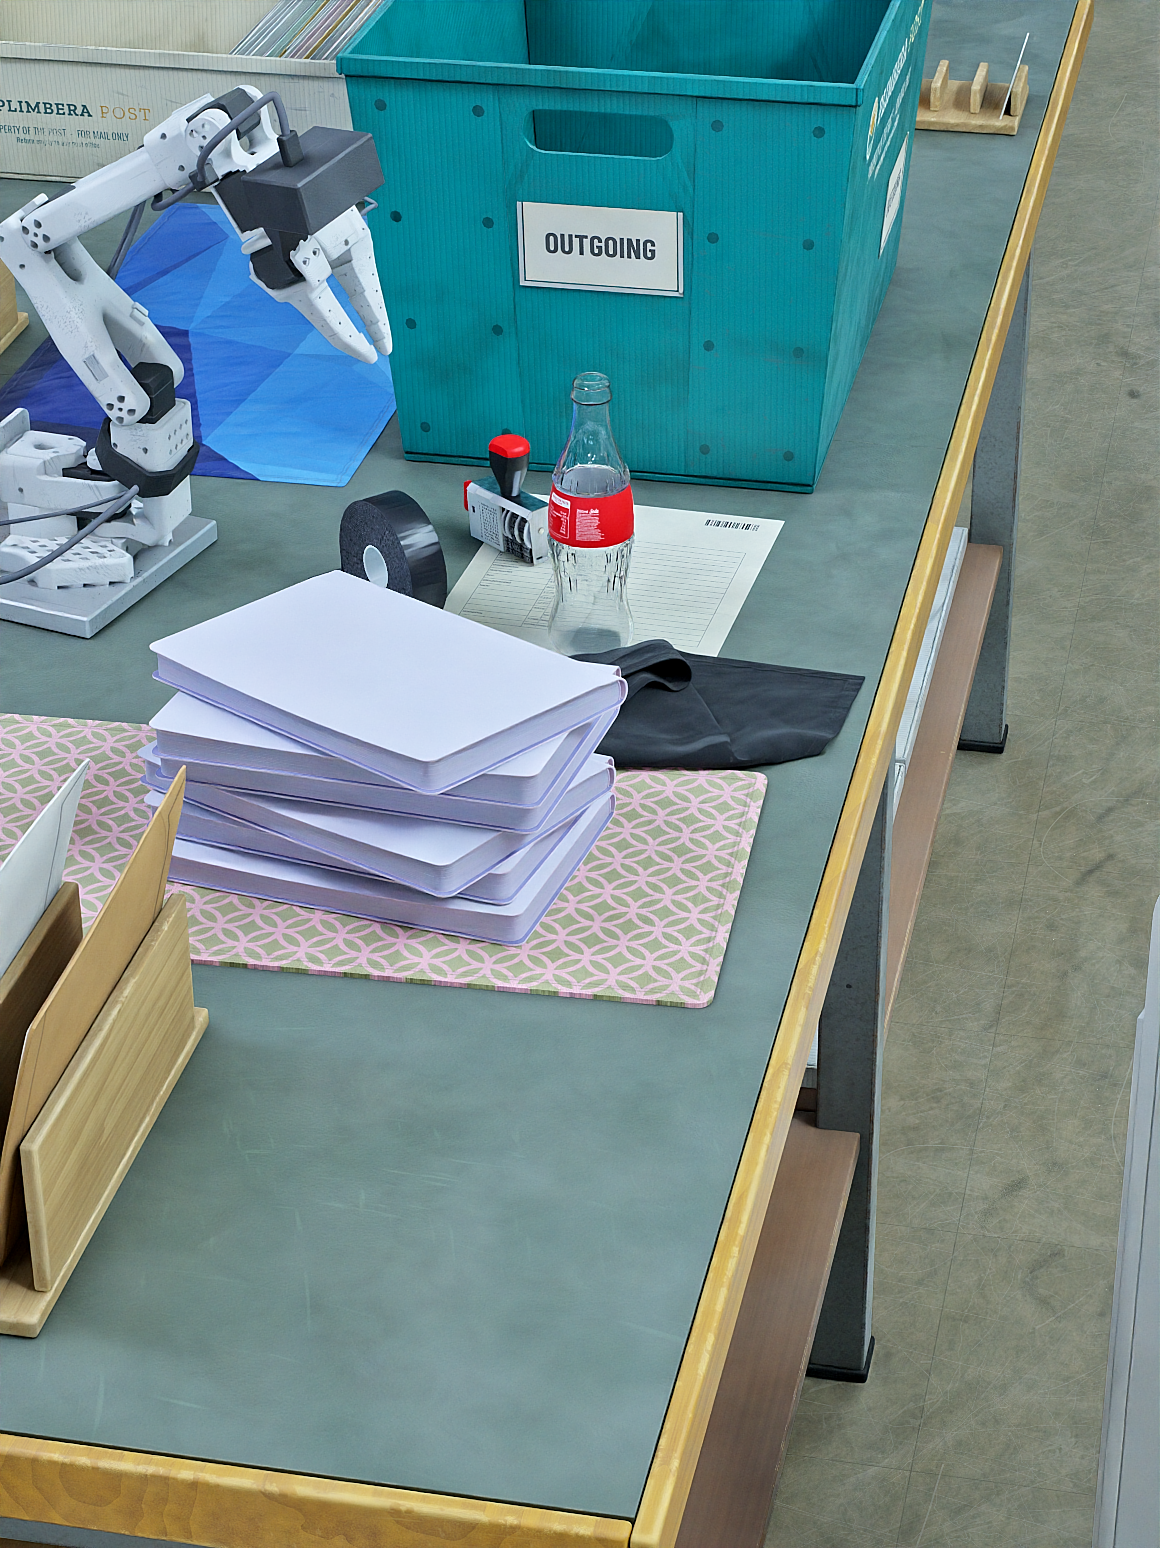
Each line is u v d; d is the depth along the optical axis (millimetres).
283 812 1808
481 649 1842
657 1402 1484
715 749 1955
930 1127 3027
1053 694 3720
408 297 2263
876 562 2195
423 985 1771
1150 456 4255
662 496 2283
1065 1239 2886
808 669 2066
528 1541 1424
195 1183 1624
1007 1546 2562
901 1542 2567
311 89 2721
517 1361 1509
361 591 1914
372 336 2054
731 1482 2270
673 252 2204
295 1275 1563
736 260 2198
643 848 1882
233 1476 1446
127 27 3027
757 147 2151
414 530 2070
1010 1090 3075
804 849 1886
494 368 2280
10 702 2041
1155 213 4991
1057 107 2963
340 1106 1678
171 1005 1674
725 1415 2329
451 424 2311
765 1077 1699
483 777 1760
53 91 2771
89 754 1979
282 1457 1455
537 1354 1513
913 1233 2894
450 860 1754
